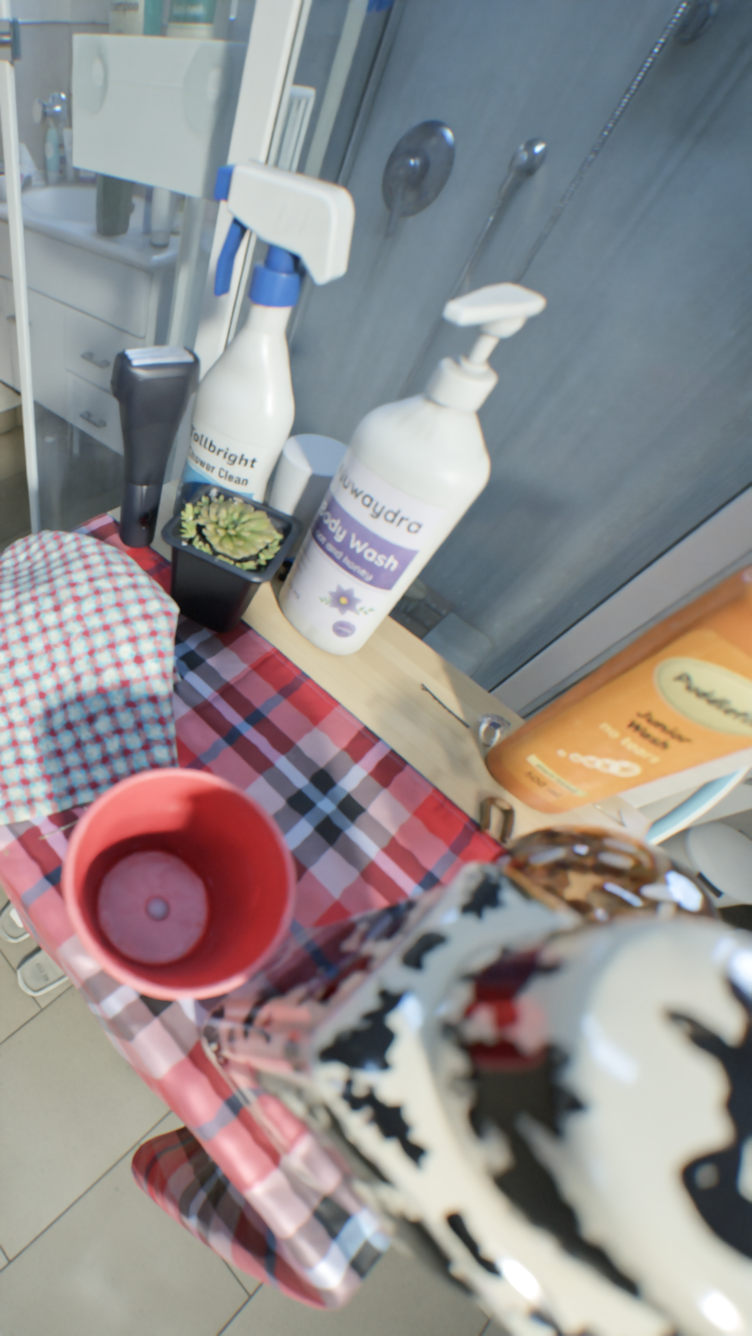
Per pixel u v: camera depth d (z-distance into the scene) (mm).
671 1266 70
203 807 262
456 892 152
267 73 322
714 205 613
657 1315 77
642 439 809
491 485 1051
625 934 97
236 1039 213
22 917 425
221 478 397
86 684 344
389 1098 120
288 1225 224
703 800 352
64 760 350
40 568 408
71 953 293
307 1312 727
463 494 263
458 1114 110
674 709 229
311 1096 148
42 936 366
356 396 1180
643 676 236
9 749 357
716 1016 84
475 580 1195
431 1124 115
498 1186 100
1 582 416
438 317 931
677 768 248
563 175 708
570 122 671
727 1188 71
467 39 699
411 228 901
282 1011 182
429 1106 117
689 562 293
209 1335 717
